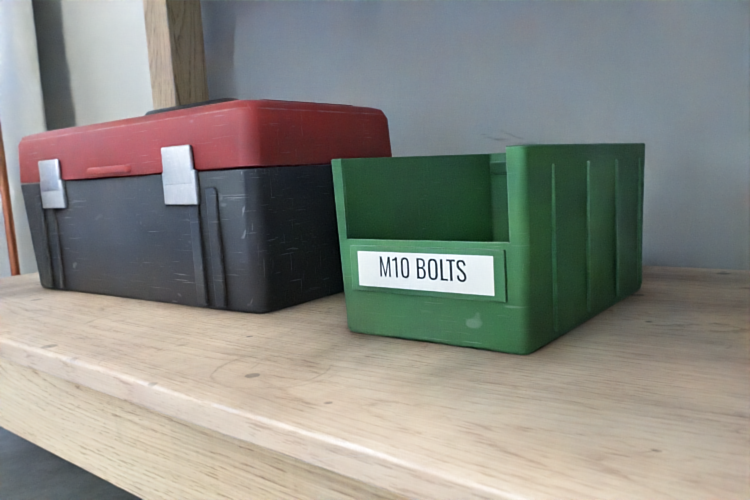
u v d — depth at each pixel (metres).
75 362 0.443
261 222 0.545
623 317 0.475
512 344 0.397
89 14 1.436
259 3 1.089
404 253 0.433
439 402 0.326
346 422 0.307
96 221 0.680
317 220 0.599
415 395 0.338
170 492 0.400
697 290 0.553
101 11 1.403
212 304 0.591
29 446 0.941
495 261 0.393
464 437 0.283
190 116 0.569
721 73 0.670
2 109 1.222
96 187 0.668
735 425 0.279
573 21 0.759
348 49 0.981
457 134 0.880
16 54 1.260
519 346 0.394
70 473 0.844
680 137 0.703
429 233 0.561
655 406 0.305
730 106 0.669
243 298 0.563
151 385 0.383
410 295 0.438
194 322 0.544
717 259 0.696
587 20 0.749
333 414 0.319
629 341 0.413
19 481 0.830
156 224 0.618
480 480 0.243
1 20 1.224
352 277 0.464
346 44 0.982
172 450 0.392
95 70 1.452
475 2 0.836
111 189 0.652
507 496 0.234
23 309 0.649
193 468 0.380
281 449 0.312
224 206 0.556
